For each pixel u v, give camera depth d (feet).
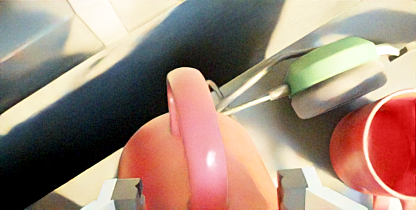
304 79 1.115
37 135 1.875
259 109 1.335
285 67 1.351
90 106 1.949
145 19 1.083
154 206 0.590
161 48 1.792
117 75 1.781
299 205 0.533
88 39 0.997
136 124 2.898
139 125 2.987
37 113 1.632
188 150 0.511
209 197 0.523
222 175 0.517
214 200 0.528
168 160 0.656
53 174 2.811
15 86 0.990
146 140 0.730
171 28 1.647
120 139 3.049
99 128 2.414
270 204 0.595
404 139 1.303
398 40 1.357
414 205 1.019
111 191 0.540
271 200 0.609
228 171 0.625
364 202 1.293
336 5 3.092
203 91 0.555
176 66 2.172
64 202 1.308
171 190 0.598
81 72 1.525
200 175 0.510
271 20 2.417
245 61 3.073
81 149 2.626
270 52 3.311
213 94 1.344
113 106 2.171
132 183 0.556
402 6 1.372
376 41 1.358
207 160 0.508
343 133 1.182
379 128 1.308
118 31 1.042
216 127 0.523
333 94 1.077
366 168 1.006
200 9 1.637
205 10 1.678
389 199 1.219
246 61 3.094
